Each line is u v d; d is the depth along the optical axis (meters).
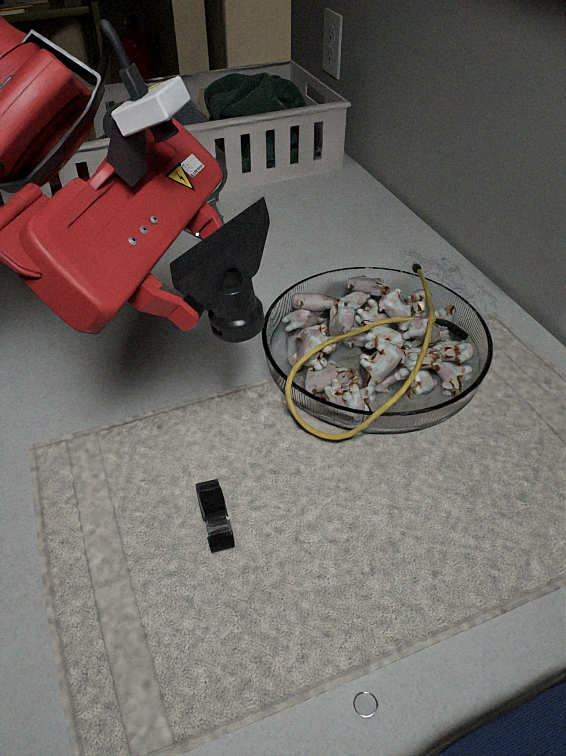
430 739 0.469
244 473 0.651
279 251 0.970
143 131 0.398
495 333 0.817
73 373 0.768
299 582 0.561
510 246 0.866
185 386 0.751
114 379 0.760
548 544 0.588
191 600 0.548
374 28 1.033
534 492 0.632
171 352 0.797
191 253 0.422
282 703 0.485
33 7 2.385
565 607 0.546
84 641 0.521
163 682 0.497
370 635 0.525
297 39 1.319
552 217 0.776
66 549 0.585
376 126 1.115
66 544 0.589
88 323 0.371
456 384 0.714
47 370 0.772
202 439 0.685
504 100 0.798
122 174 0.399
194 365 0.779
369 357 0.700
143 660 0.510
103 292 0.363
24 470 0.658
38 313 0.856
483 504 0.622
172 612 0.540
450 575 0.566
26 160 0.378
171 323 0.840
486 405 0.722
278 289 0.897
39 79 0.325
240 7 2.240
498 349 0.795
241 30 2.294
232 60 2.354
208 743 0.468
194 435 0.689
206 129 1.017
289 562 0.576
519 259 0.856
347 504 0.622
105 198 0.401
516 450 0.673
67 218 0.369
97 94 0.389
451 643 0.524
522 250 0.845
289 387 0.677
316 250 0.972
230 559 0.578
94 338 0.817
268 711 0.481
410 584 0.559
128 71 0.351
